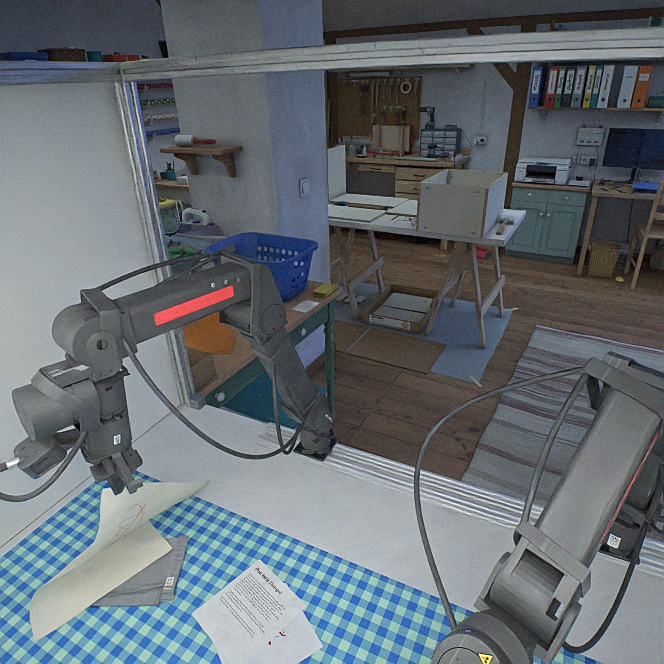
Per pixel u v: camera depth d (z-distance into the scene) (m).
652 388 0.436
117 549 0.764
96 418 0.546
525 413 2.431
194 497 0.883
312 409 0.858
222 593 0.709
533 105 4.077
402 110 4.868
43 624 0.658
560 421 0.456
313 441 0.926
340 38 4.937
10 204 0.707
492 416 2.430
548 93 3.980
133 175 0.892
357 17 4.661
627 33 0.486
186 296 0.596
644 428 0.429
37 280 0.768
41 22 3.118
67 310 0.534
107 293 0.898
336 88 5.188
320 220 2.562
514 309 3.549
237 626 0.663
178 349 1.063
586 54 0.510
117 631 0.660
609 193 3.726
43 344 0.799
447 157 4.734
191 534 0.808
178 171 4.446
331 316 2.120
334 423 0.922
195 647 0.639
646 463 0.557
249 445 1.011
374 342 3.152
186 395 1.119
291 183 2.251
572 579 0.397
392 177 5.310
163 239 0.962
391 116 5.003
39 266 0.767
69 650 0.636
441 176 2.992
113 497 0.656
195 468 0.953
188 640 0.648
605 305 3.579
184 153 2.221
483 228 2.612
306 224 2.445
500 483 2.012
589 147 4.261
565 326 3.291
